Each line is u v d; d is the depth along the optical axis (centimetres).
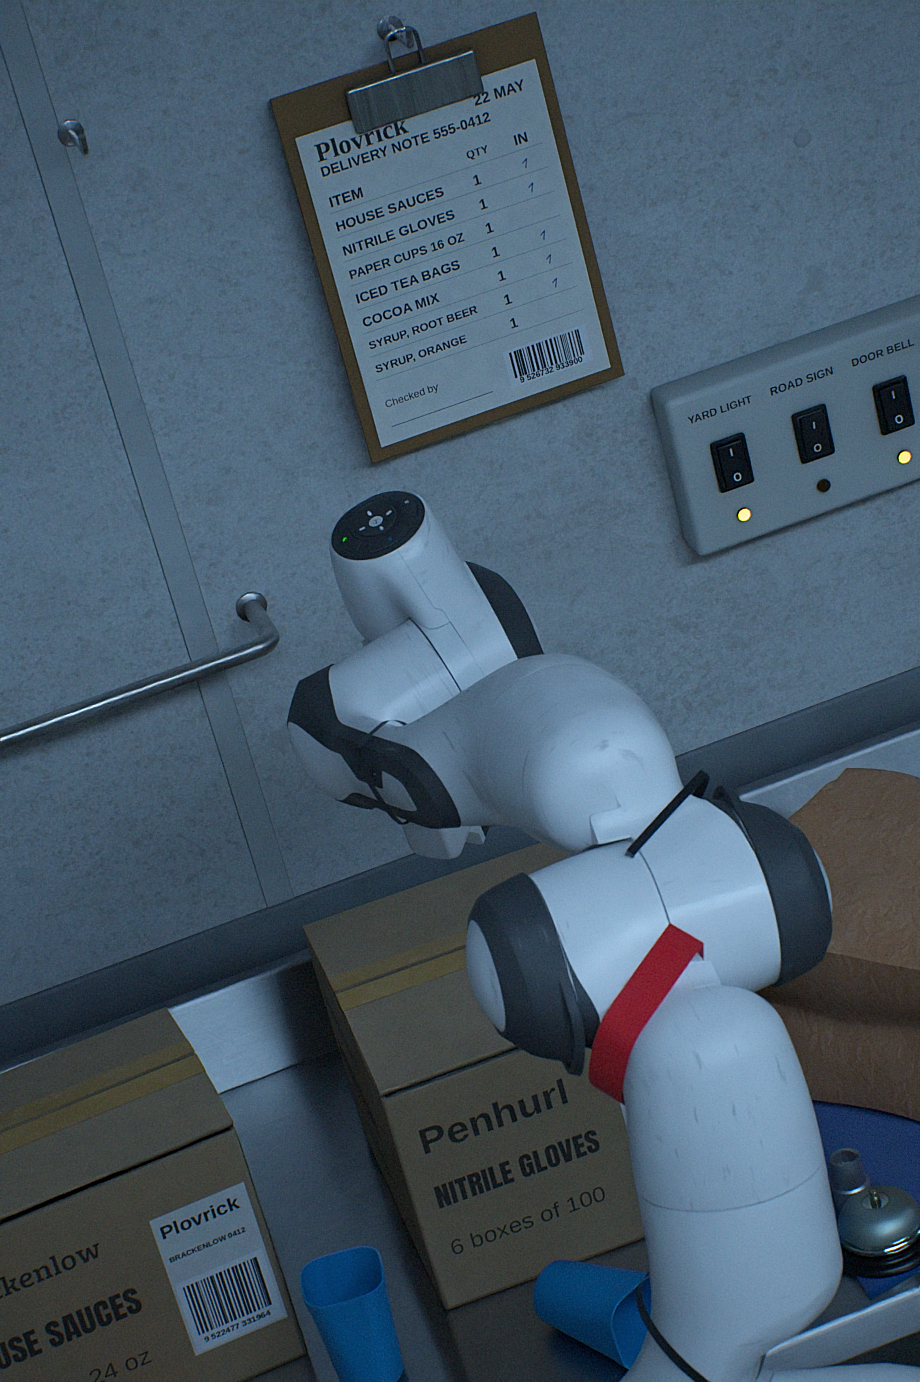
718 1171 196.7
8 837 299.2
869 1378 204.5
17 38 272.4
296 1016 309.9
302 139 279.4
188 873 305.7
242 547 295.2
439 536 240.2
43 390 284.5
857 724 319.4
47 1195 262.1
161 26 275.7
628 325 297.7
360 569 239.3
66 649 294.0
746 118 293.5
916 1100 281.7
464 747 217.5
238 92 279.6
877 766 317.8
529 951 200.6
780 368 298.4
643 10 287.0
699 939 201.8
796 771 316.2
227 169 281.8
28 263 280.0
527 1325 272.4
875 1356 349.9
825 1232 200.6
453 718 219.3
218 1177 266.6
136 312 284.3
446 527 300.1
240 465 292.2
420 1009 273.7
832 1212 202.0
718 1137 196.3
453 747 218.6
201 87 278.5
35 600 291.5
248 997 307.7
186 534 293.2
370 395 288.9
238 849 306.3
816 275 301.1
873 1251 267.0
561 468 301.1
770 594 312.1
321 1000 310.1
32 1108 271.6
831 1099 286.9
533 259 288.8
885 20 293.8
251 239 284.7
